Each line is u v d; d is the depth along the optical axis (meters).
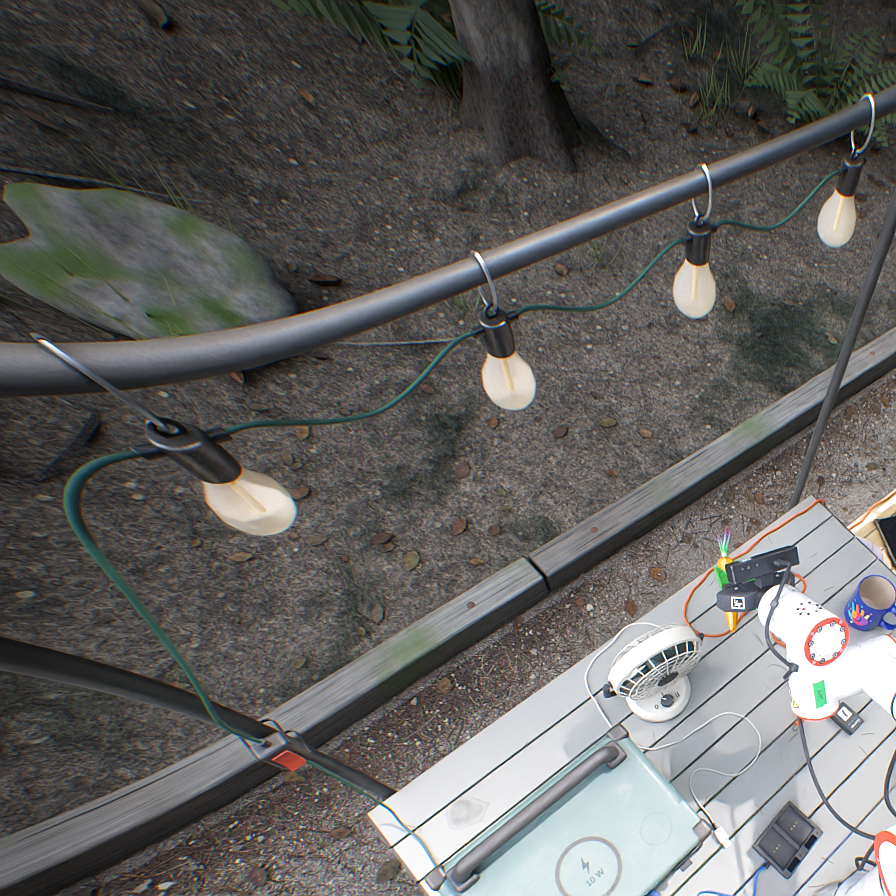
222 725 0.622
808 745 1.208
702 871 1.087
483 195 2.527
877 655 0.987
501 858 0.846
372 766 1.714
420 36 2.518
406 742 1.755
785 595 0.967
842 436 2.480
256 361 0.429
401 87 2.683
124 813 1.504
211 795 1.566
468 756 1.092
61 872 1.496
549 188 2.598
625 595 2.048
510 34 2.345
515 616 1.950
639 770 0.922
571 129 2.621
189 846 1.587
